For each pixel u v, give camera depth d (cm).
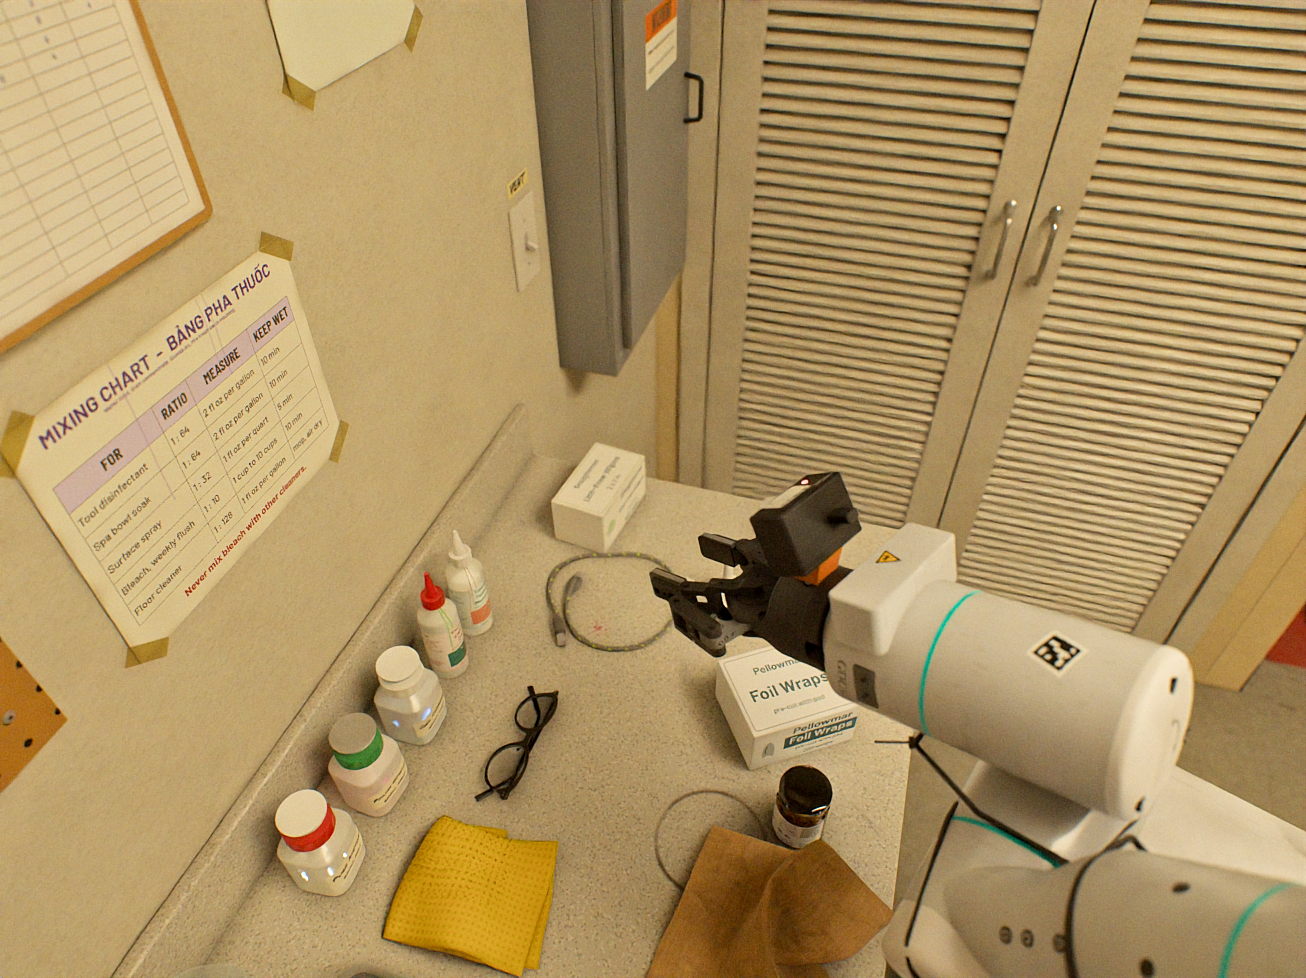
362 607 95.2
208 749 75.3
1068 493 182.9
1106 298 154.7
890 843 85.5
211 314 65.2
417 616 95.0
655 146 124.9
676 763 92.2
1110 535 185.9
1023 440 178.7
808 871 74.5
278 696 83.6
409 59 83.0
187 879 74.6
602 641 104.2
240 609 75.7
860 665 54.9
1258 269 142.7
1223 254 144.2
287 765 84.3
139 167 55.1
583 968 77.4
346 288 80.9
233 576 73.9
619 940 79.2
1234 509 172.3
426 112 87.6
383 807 87.2
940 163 148.4
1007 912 45.8
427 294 94.9
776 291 173.8
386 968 77.6
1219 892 37.5
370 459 90.7
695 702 97.7
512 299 116.0
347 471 87.1
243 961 78.1
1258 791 184.5
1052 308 158.3
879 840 85.7
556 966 77.6
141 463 61.7
